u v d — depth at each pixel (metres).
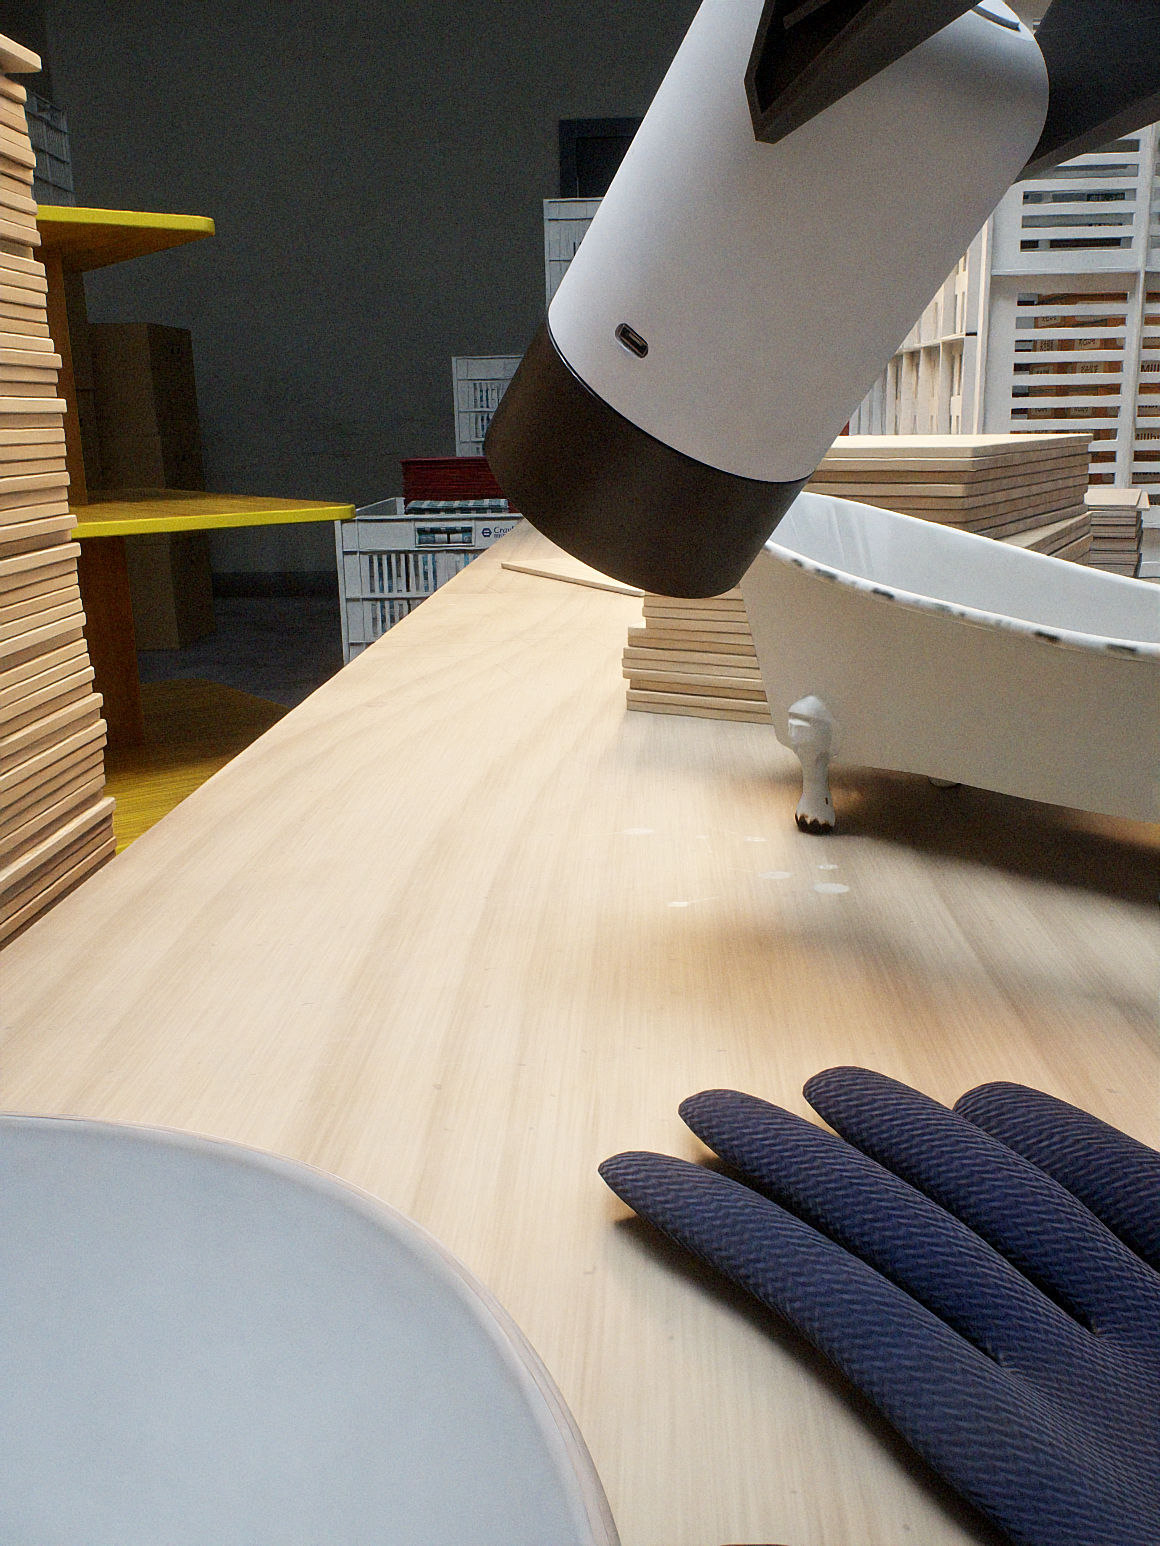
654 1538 0.175
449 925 0.388
